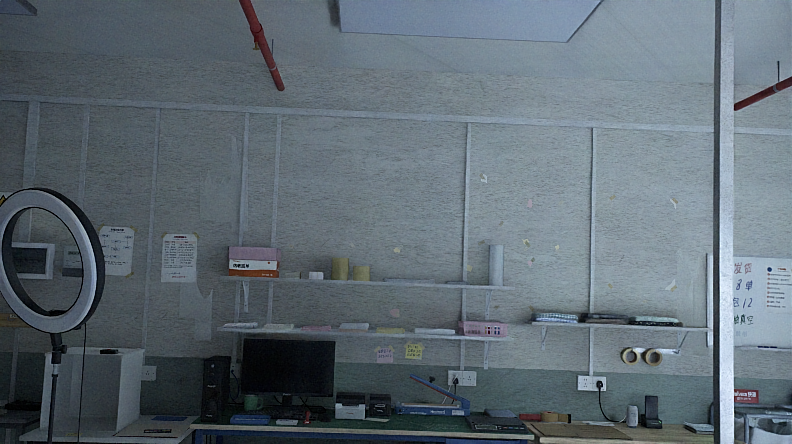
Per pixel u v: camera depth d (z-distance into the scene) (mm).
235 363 4707
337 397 4292
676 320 4634
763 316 4841
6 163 4777
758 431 4373
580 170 4892
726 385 2713
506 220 4850
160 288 4745
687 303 4845
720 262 2748
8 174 4772
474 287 4549
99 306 4724
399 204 4836
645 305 4835
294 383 4514
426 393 4746
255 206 4805
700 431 4478
